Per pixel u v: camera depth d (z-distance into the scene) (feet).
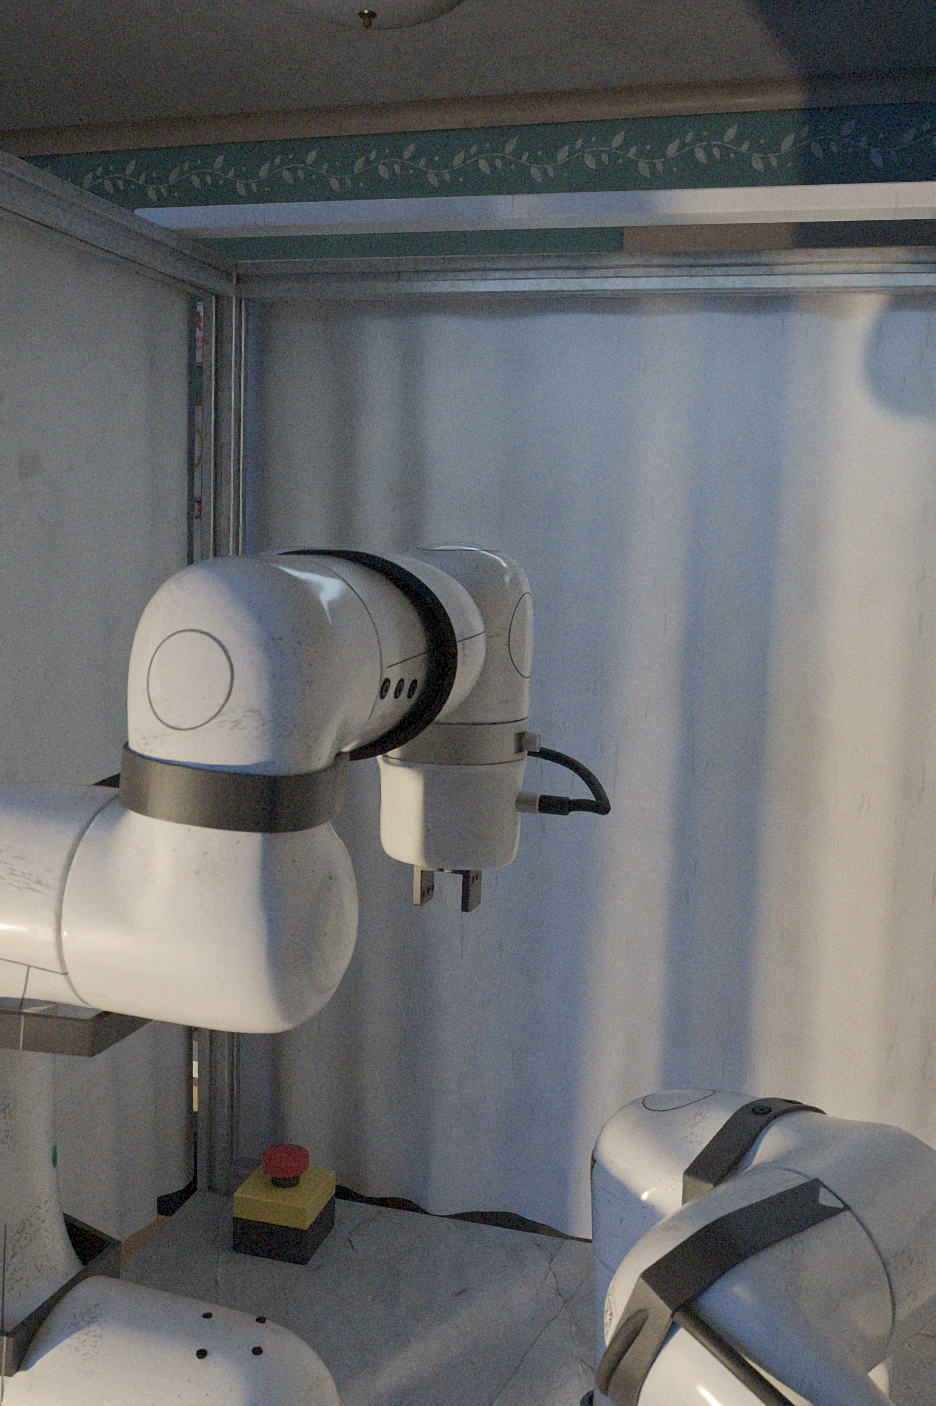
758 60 9.101
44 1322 1.606
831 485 3.400
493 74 9.575
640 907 3.653
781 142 9.623
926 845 3.420
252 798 1.358
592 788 2.184
